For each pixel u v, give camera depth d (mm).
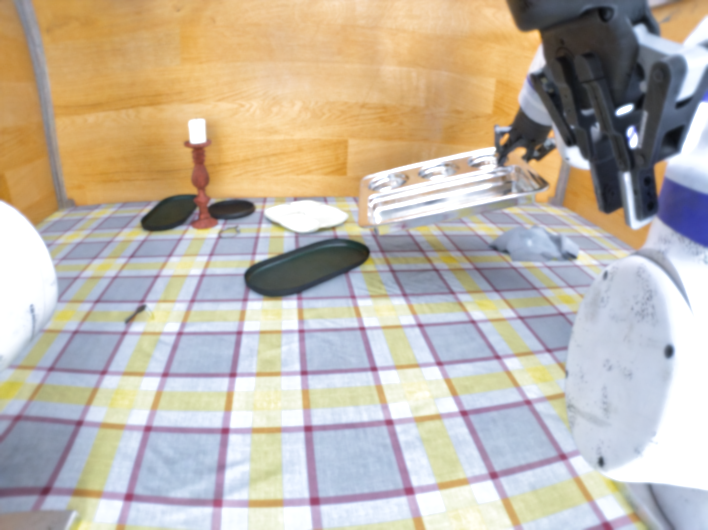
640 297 196
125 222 1004
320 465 383
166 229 948
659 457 157
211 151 1148
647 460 163
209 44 996
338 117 1159
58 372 457
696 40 332
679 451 151
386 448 408
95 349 515
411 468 383
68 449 349
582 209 1265
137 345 537
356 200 1251
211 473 360
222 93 1071
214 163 1167
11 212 271
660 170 891
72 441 360
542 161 1318
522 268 848
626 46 133
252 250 867
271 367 522
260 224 1017
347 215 1050
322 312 654
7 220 262
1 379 423
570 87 185
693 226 163
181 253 836
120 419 405
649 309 185
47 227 959
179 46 981
